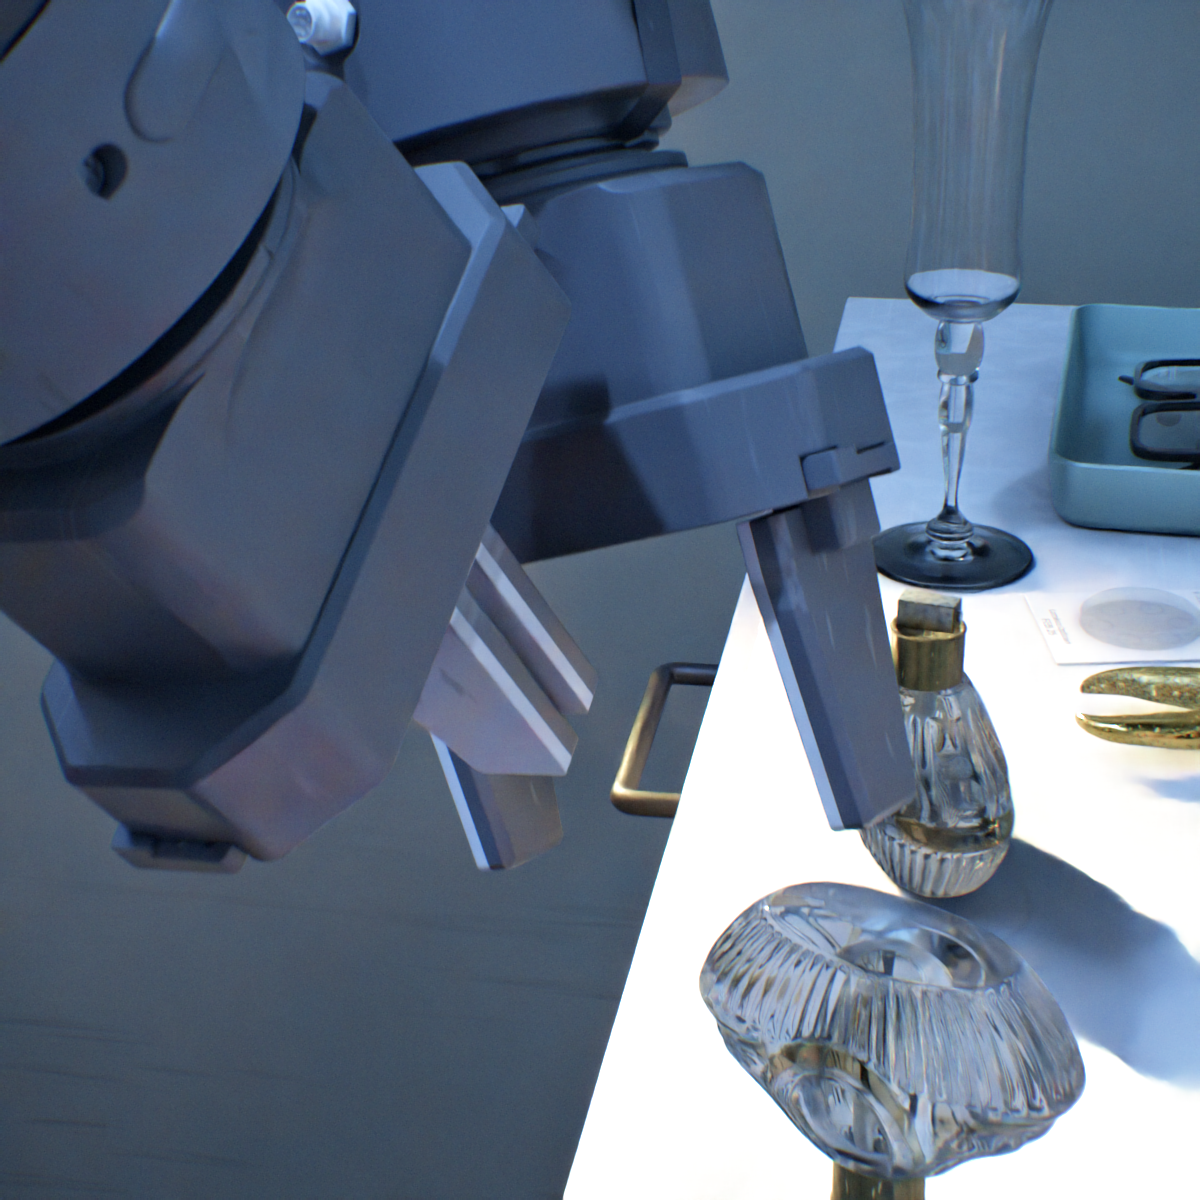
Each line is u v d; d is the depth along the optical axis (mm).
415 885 1526
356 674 349
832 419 423
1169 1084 610
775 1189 575
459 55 416
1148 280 1282
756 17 1259
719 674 897
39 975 1609
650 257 421
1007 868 708
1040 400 1075
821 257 1308
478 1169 1613
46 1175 1682
